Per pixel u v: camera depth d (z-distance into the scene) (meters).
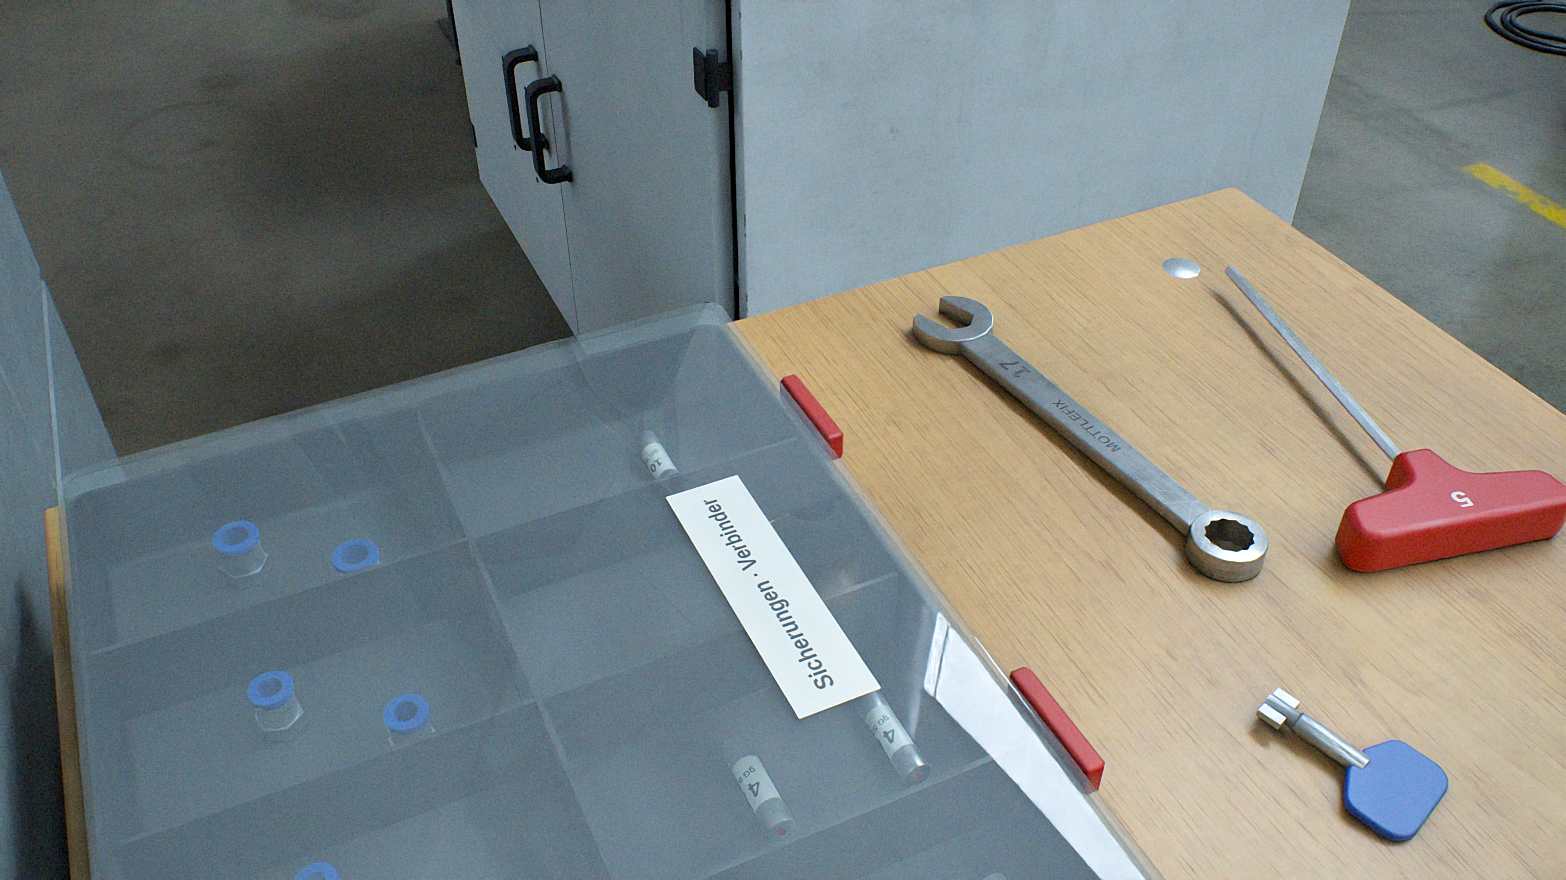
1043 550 0.543
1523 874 0.427
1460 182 2.491
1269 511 0.559
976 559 0.539
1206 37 1.347
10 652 0.531
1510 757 0.462
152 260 2.322
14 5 3.211
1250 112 1.436
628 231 1.527
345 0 3.201
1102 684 0.489
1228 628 0.509
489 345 2.120
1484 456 0.584
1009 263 0.705
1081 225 1.427
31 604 0.592
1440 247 2.318
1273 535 0.548
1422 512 0.525
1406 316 0.666
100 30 3.087
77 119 2.740
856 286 1.342
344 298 2.225
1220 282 0.690
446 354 2.103
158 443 1.943
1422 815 0.440
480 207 2.447
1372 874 0.428
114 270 2.299
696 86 1.180
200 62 2.943
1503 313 2.164
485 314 2.186
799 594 0.449
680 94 1.235
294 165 2.577
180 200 2.480
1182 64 1.354
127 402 2.017
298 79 2.869
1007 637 0.507
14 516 0.610
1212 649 0.502
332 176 2.542
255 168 2.570
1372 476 0.575
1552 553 0.538
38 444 0.719
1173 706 0.481
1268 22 1.371
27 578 0.599
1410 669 0.493
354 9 3.158
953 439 0.596
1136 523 0.554
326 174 2.548
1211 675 0.492
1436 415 0.606
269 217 2.429
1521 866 0.430
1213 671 0.493
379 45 2.998
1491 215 2.399
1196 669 0.494
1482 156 2.567
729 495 0.487
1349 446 0.590
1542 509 0.529
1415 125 2.666
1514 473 0.542
